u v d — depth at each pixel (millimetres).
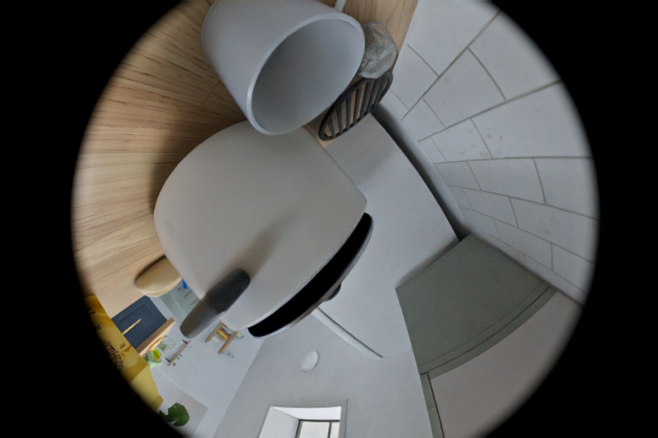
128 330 429
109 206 55
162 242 91
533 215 150
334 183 131
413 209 467
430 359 238
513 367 113
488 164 199
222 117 101
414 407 571
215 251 86
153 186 88
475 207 324
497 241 297
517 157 133
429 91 205
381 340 633
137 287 129
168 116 61
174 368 1161
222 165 88
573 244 87
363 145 437
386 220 486
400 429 485
